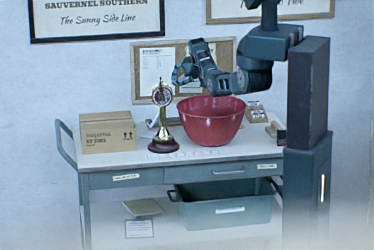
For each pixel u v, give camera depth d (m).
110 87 4.123
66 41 4.011
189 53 3.929
